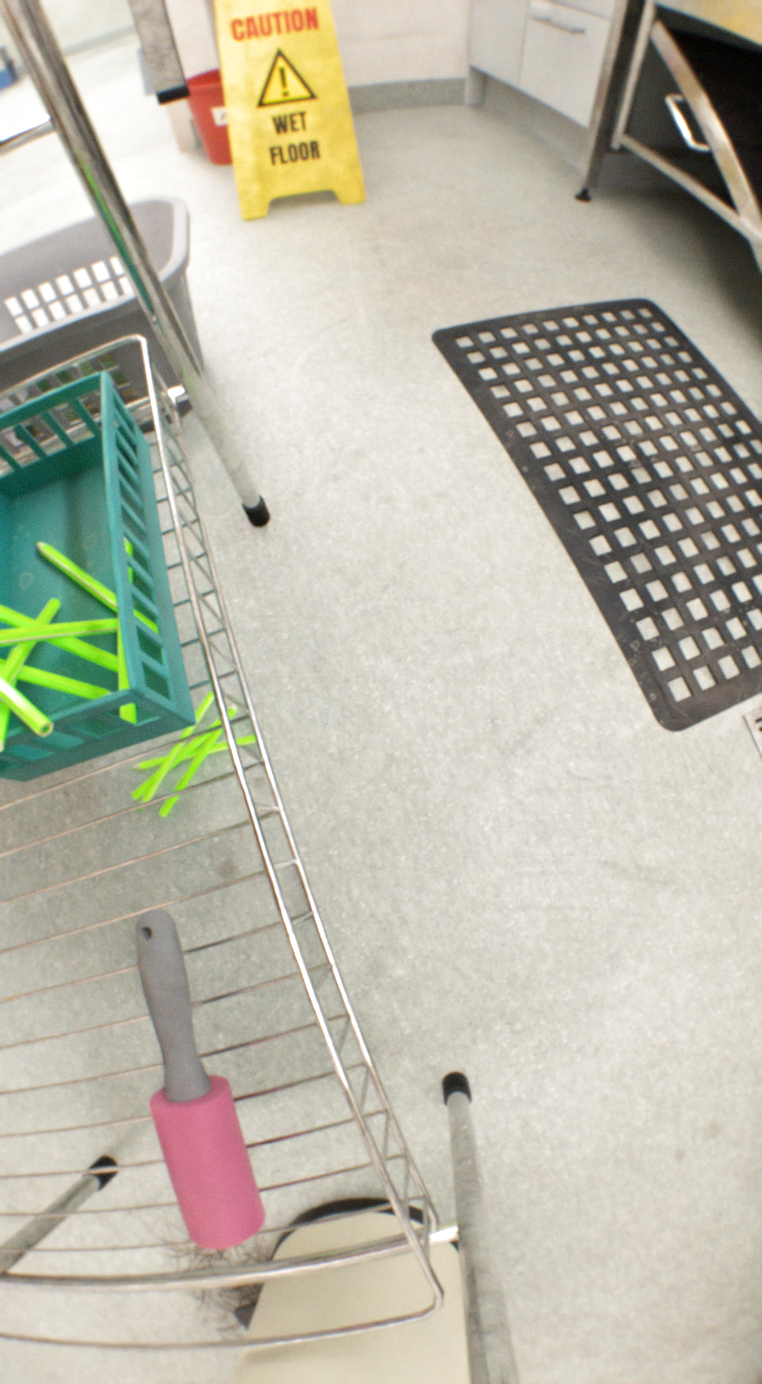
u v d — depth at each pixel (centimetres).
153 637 30.9
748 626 63.7
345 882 57.3
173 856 58.1
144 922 28.3
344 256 84.1
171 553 67.6
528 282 81.6
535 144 100.9
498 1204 48.0
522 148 99.8
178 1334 42.1
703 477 69.5
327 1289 33.8
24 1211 46.1
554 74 74.8
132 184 99.1
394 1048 52.9
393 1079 52.0
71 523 38.5
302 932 56.0
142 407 43.0
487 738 61.1
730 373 76.4
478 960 55.2
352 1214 26.9
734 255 87.6
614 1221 46.8
